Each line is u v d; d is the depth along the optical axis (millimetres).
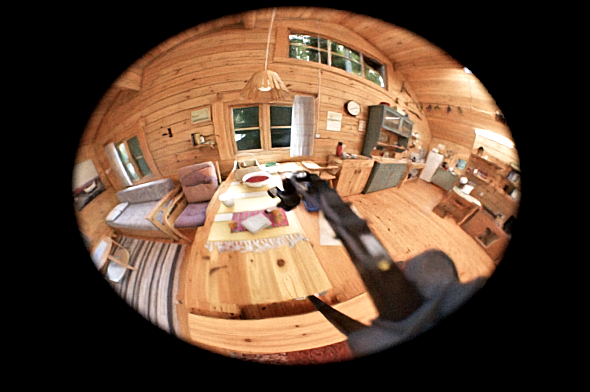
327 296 504
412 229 1062
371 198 1861
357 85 970
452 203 1105
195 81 472
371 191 2034
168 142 834
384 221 1304
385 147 1873
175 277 397
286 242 451
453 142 1431
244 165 1174
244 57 434
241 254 370
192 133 843
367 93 1080
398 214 1401
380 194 1984
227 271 280
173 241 803
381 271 80
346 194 1921
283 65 646
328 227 533
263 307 390
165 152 887
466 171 730
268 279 277
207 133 1004
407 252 760
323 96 1063
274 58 531
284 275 299
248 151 1380
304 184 336
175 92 450
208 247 368
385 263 89
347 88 1003
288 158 1547
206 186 1068
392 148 1950
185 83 427
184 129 842
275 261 357
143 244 521
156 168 920
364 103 1208
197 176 990
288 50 465
